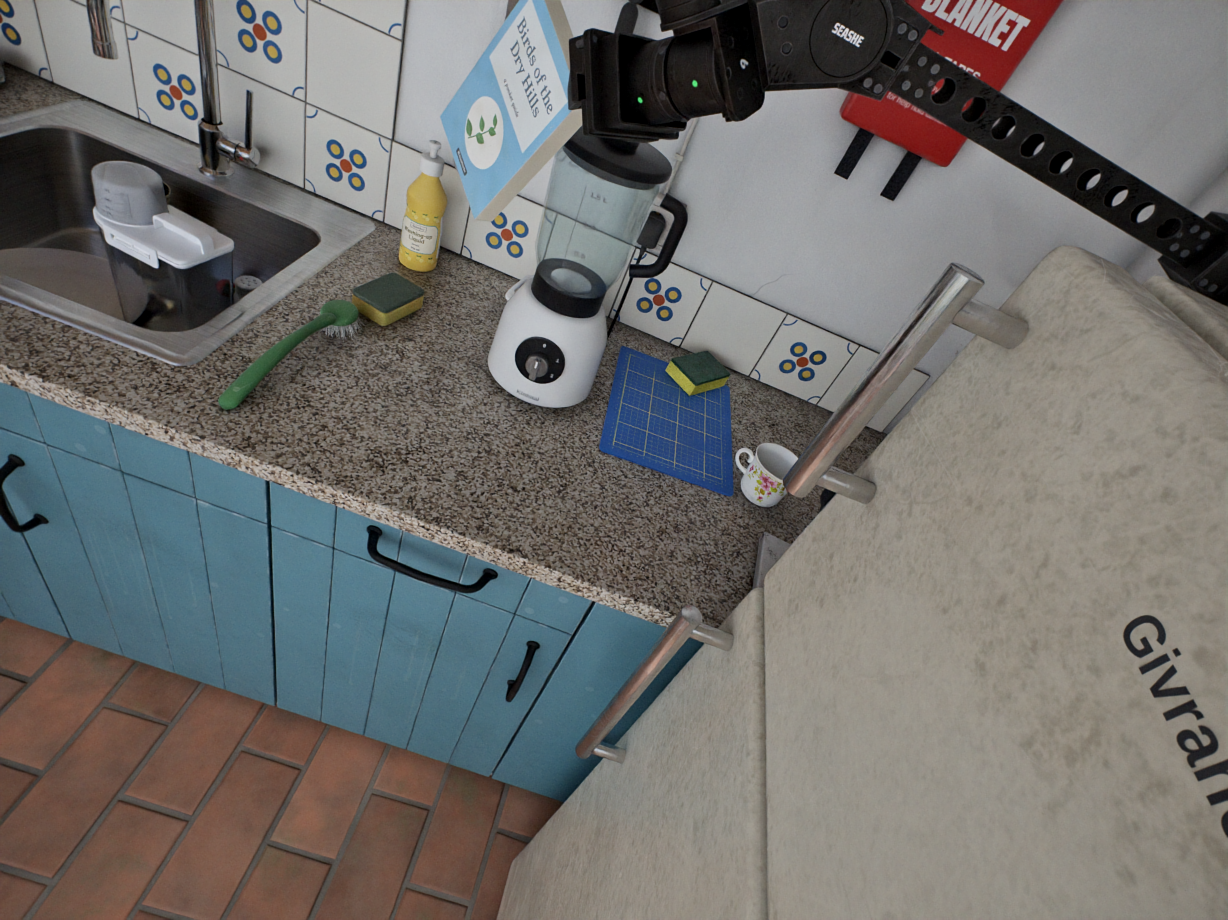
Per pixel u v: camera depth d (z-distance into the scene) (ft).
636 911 1.894
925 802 0.984
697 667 2.189
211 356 2.563
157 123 3.604
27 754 3.803
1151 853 0.664
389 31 3.106
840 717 1.281
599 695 3.226
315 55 3.236
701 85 1.459
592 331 2.882
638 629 2.798
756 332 3.815
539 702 3.379
